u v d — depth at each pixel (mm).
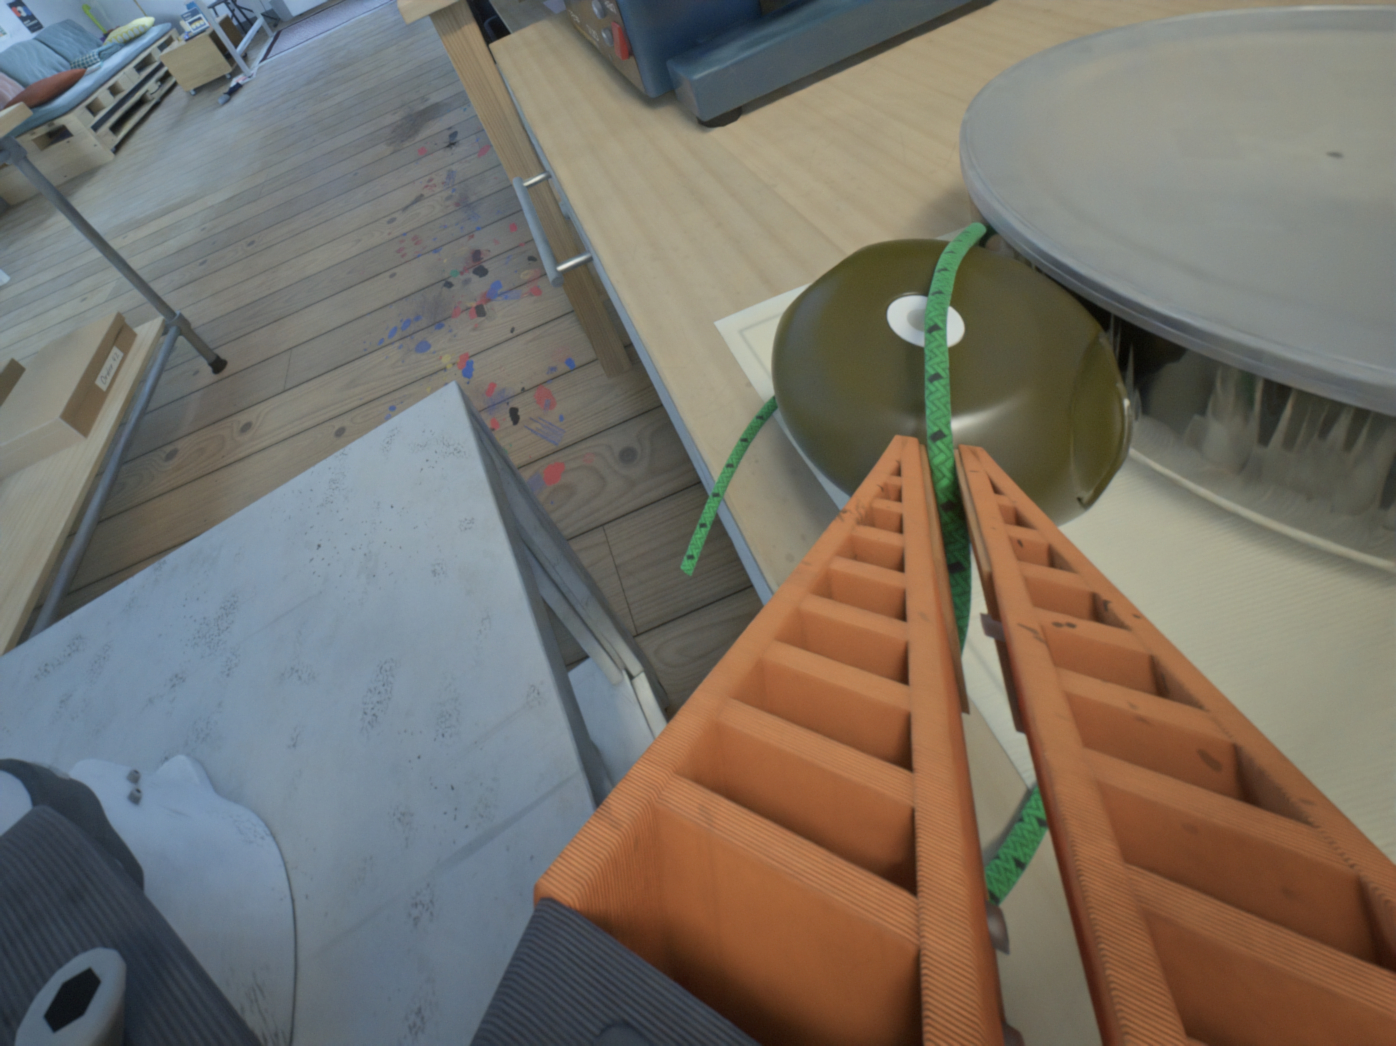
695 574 807
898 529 91
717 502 208
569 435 1046
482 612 322
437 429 432
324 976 237
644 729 598
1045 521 86
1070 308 142
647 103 451
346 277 1723
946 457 110
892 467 106
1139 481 171
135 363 1386
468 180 1910
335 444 1232
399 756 285
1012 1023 115
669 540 852
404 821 265
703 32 408
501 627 313
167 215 2690
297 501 427
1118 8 337
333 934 245
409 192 1996
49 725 363
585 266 983
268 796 292
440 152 2152
